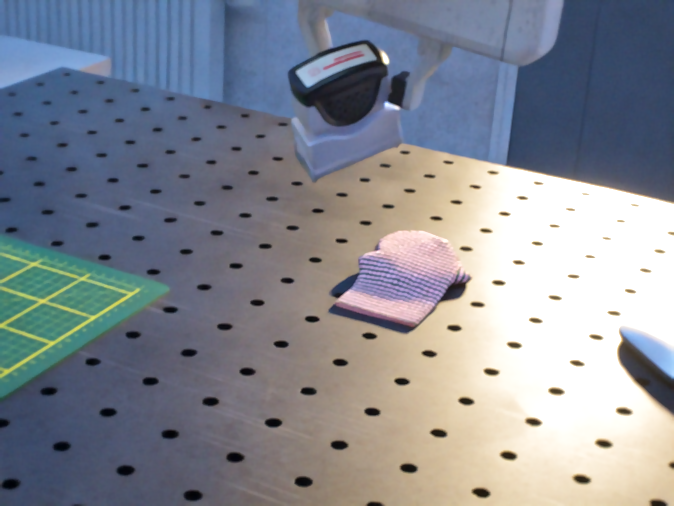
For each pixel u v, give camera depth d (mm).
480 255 1155
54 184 1249
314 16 732
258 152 1365
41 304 1012
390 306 1042
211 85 3142
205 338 983
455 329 1030
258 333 995
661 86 2718
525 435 884
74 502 783
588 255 1173
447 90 2957
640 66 2724
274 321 1015
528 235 1204
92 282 1053
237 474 821
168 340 976
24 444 837
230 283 1073
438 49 707
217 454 840
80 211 1192
